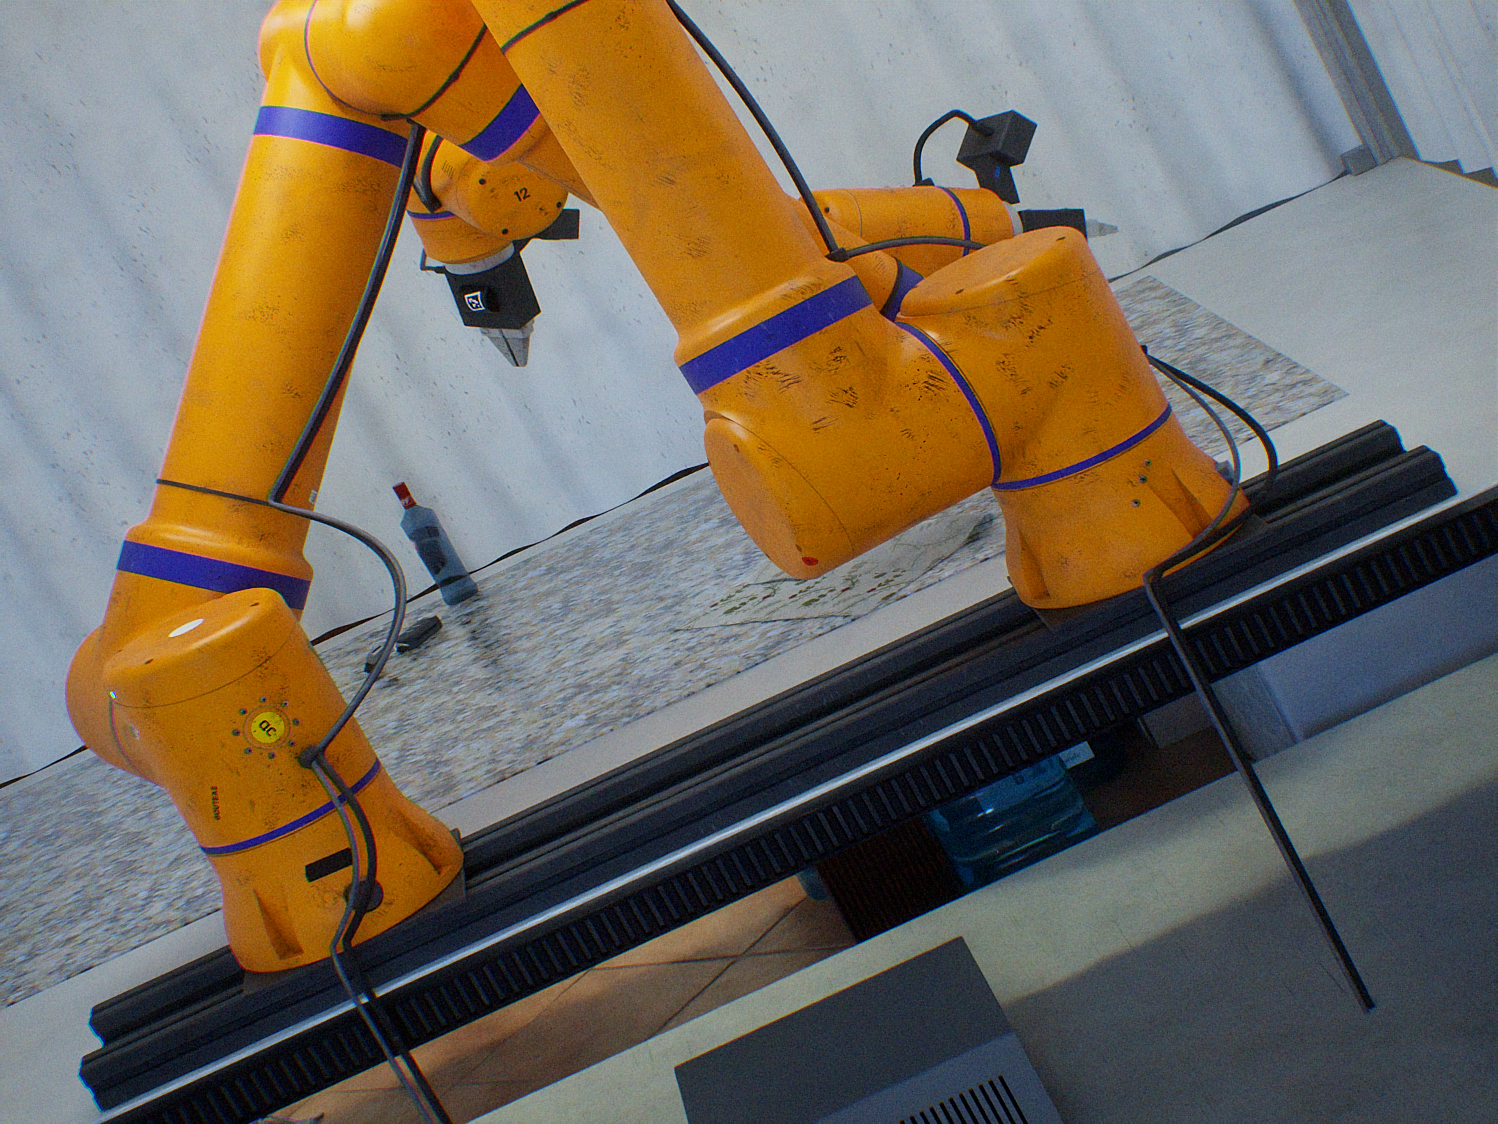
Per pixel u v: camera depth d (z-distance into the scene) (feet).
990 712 9.325
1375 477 9.366
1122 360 9.270
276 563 9.777
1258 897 12.583
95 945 10.840
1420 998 11.290
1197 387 9.545
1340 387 10.793
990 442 9.153
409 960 9.340
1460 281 11.349
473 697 11.694
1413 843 12.449
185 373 13.266
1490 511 9.254
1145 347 9.570
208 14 12.931
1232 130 13.481
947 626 9.748
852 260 10.004
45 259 13.087
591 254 13.278
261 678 9.172
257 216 9.838
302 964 9.280
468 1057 16.634
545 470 13.483
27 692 13.427
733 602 11.409
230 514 9.757
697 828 9.345
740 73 13.253
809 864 9.252
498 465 13.392
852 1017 11.554
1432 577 9.268
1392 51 12.900
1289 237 12.919
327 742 9.214
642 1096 13.285
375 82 9.493
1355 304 11.636
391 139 9.906
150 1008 9.707
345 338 9.761
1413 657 14.276
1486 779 12.703
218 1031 9.350
